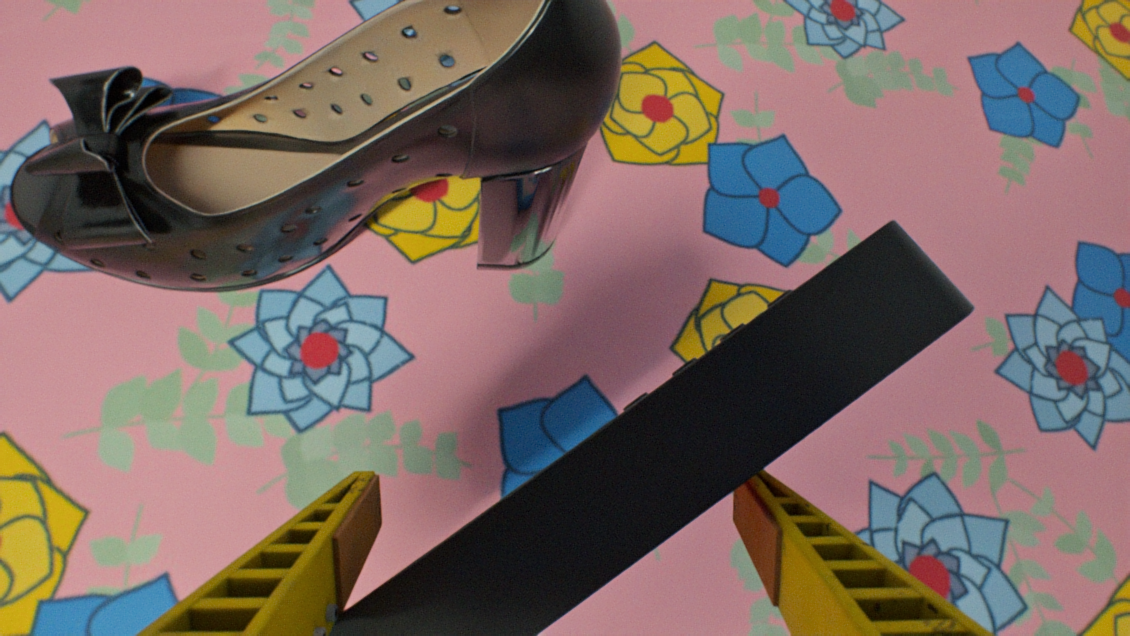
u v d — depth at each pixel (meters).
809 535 0.128
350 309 0.316
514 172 0.256
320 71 0.289
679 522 0.126
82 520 0.272
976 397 0.352
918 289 0.133
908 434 0.339
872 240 0.136
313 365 0.305
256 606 0.101
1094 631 0.323
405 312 0.319
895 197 0.383
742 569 0.307
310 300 0.314
